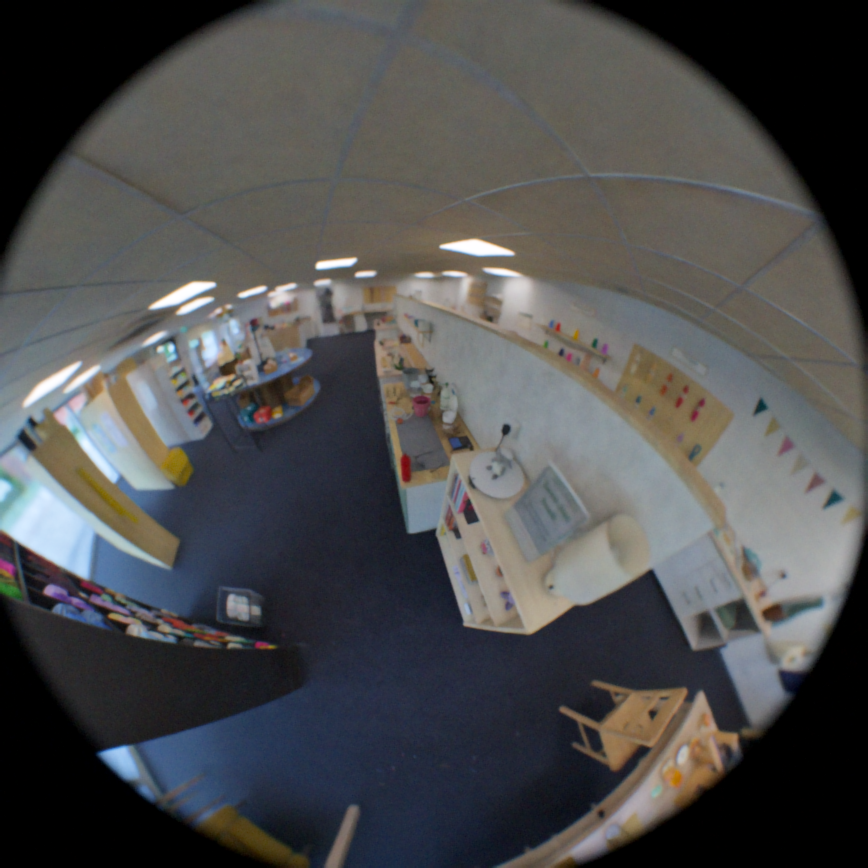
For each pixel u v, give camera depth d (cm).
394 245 163.2
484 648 87.5
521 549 59.3
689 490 17.6
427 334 212.6
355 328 717.5
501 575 72.3
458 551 115.8
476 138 15.9
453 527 125.9
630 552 28.2
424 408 144.8
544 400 68.4
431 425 144.8
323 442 249.1
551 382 63.2
